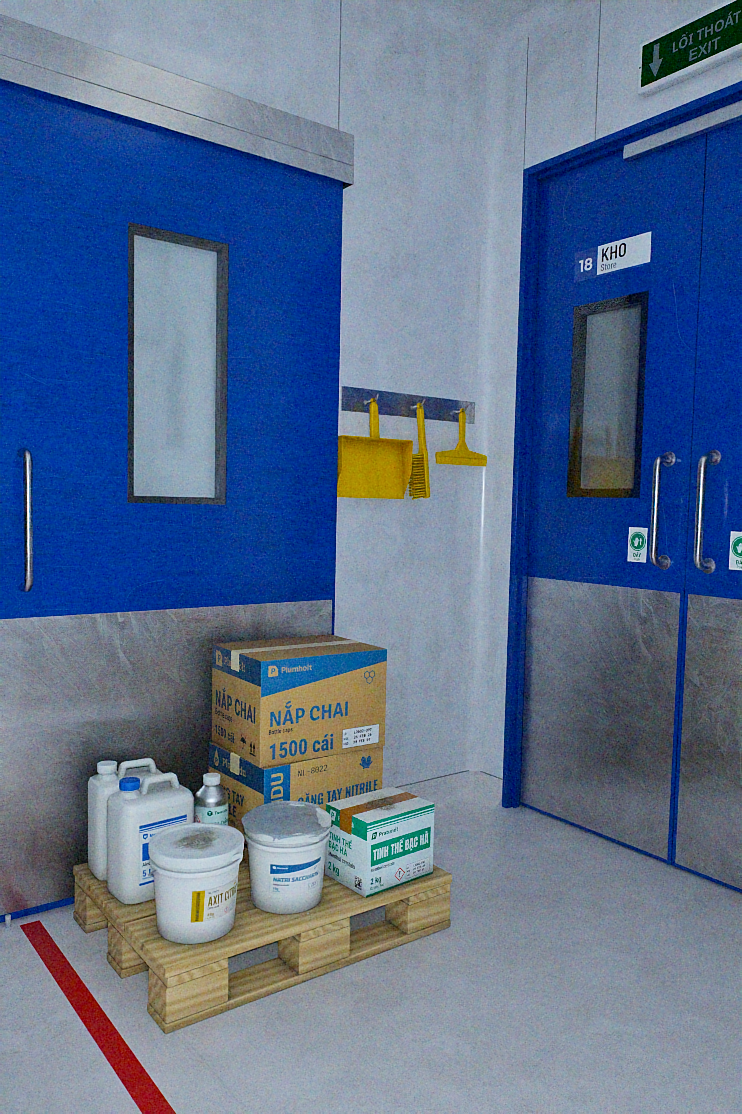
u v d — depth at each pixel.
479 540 3.178
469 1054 1.719
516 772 3.124
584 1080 1.648
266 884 1.987
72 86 2.129
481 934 2.202
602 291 2.796
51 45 2.093
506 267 3.064
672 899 2.424
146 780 2.080
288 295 2.568
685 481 2.569
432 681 3.098
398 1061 1.692
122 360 2.277
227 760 2.327
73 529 2.230
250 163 2.462
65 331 2.183
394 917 2.190
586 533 2.872
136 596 2.346
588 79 2.753
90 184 2.195
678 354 2.577
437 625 3.093
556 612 2.984
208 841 1.906
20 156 2.090
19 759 2.187
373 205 2.795
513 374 3.049
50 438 2.179
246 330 2.492
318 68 2.635
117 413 2.279
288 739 2.228
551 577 3.001
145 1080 1.620
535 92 2.934
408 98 2.850
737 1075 1.673
